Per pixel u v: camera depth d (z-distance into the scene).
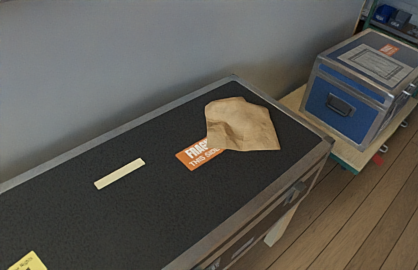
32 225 0.641
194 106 0.990
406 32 2.886
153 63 0.983
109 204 0.701
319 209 1.425
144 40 0.906
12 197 0.688
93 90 0.879
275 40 1.415
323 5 1.548
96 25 0.769
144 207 0.703
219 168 0.807
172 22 0.939
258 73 1.477
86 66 0.818
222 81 1.105
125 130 0.885
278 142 0.882
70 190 0.719
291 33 1.481
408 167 1.664
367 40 1.588
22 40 0.659
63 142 0.905
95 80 0.864
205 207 0.715
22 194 0.697
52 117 0.830
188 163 0.811
